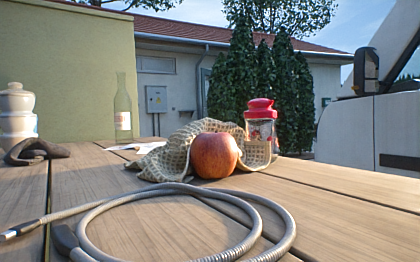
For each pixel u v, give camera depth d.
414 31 2.052
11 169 0.545
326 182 0.356
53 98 1.123
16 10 1.067
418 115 2.043
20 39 1.073
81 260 0.168
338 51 10.142
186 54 7.246
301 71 5.202
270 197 0.297
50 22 1.116
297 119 4.993
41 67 1.103
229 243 0.196
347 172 0.411
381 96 2.242
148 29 6.836
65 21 1.140
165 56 6.967
